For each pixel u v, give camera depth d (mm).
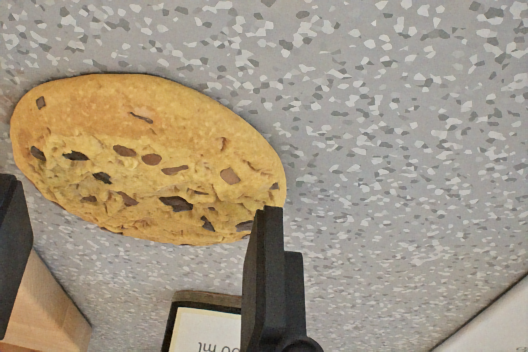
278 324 130
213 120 143
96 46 137
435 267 210
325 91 139
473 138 144
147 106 140
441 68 126
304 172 170
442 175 160
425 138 148
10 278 150
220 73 139
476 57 121
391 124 145
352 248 206
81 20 130
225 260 231
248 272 158
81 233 232
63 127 148
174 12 124
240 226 176
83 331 332
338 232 198
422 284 225
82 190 172
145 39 132
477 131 142
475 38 117
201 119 143
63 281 287
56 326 289
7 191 146
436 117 140
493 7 109
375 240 199
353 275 226
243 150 150
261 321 132
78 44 137
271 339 133
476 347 267
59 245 247
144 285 271
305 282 239
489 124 139
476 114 137
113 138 148
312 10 118
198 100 142
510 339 253
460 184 163
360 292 240
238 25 125
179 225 184
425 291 230
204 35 129
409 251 202
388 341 292
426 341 285
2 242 140
